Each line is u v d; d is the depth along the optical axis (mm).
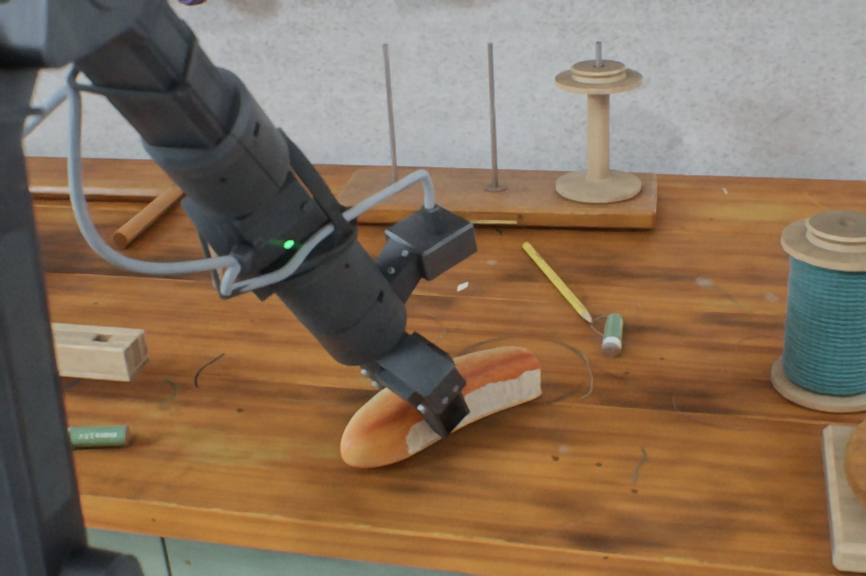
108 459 781
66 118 1409
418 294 994
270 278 622
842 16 1137
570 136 1260
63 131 1418
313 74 1304
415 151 1313
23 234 390
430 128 1297
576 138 1260
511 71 1245
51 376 411
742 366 847
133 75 481
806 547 654
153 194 1226
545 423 792
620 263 1025
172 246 1122
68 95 503
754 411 790
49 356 409
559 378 847
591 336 903
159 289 1031
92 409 844
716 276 990
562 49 1221
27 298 395
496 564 684
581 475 733
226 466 765
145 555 821
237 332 945
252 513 716
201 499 732
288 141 612
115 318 982
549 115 1256
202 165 538
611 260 1032
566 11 1203
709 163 1235
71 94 502
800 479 714
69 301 1019
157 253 1108
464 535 684
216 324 960
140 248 1122
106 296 1024
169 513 732
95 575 421
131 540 818
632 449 756
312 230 632
